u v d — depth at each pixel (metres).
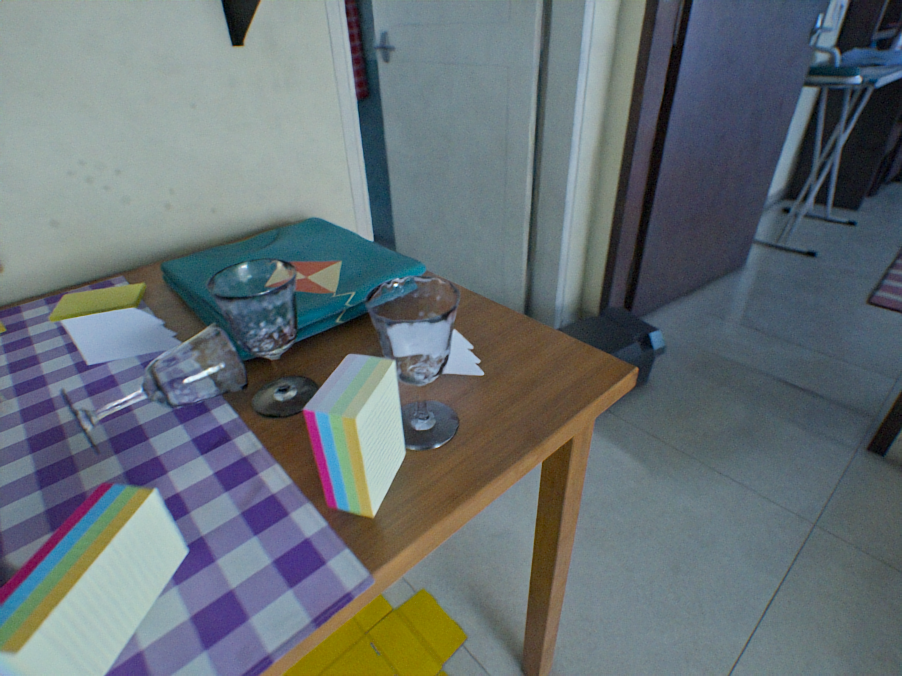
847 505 1.279
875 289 2.222
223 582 0.364
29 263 0.767
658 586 1.117
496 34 1.578
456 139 1.881
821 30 1.803
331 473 0.391
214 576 0.368
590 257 1.887
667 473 1.387
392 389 0.409
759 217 2.322
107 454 0.477
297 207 1.027
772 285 2.287
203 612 0.345
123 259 0.851
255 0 0.739
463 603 1.100
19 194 0.728
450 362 0.557
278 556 0.380
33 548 0.393
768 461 1.411
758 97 1.869
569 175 1.618
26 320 0.706
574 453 0.609
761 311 2.097
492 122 1.728
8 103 0.683
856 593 1.089
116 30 0.729
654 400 1.646
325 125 0.998
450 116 1.856
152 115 0.799
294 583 0.361
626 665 0.985
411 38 1.841
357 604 0.363
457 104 1.808
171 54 0.784
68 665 0.287
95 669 0.306
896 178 3.496
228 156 0.899
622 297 1.967
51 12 0.677
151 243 0.870
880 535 1.204
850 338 1.908
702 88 1.649
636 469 1.403
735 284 2.307
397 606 1.100
